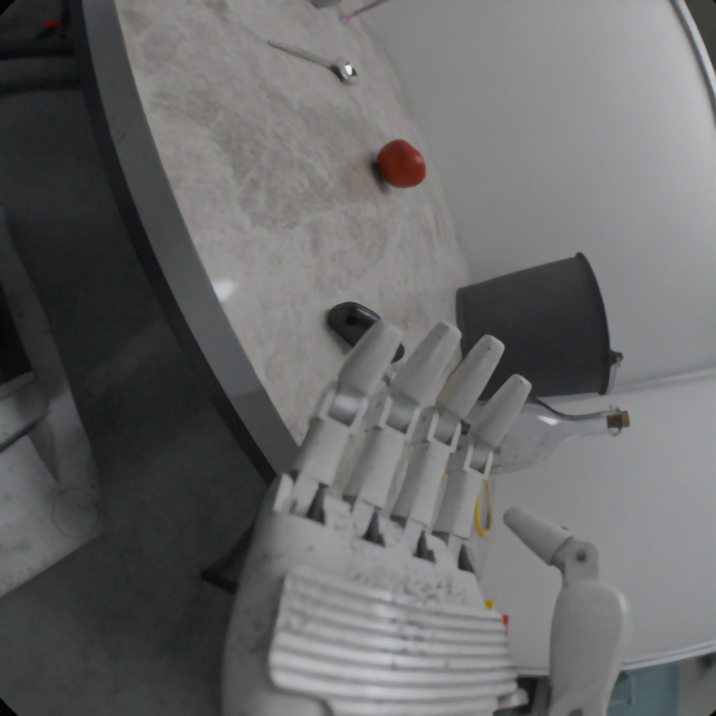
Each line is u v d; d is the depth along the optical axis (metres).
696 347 0.675
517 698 0.051
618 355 0.448
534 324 0.519
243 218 0.167
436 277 0.520
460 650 0.060
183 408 0.827
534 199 0.707
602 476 0.638
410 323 0.374
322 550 0.072
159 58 0.111
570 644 0.056
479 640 0.064
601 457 0.686
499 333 0.553
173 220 0.134
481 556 0.580
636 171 0.558
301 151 0.226
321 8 0.313
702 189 0.486
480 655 0.060
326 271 0.235
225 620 0.753
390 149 0.338
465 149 0.708
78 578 0.451
